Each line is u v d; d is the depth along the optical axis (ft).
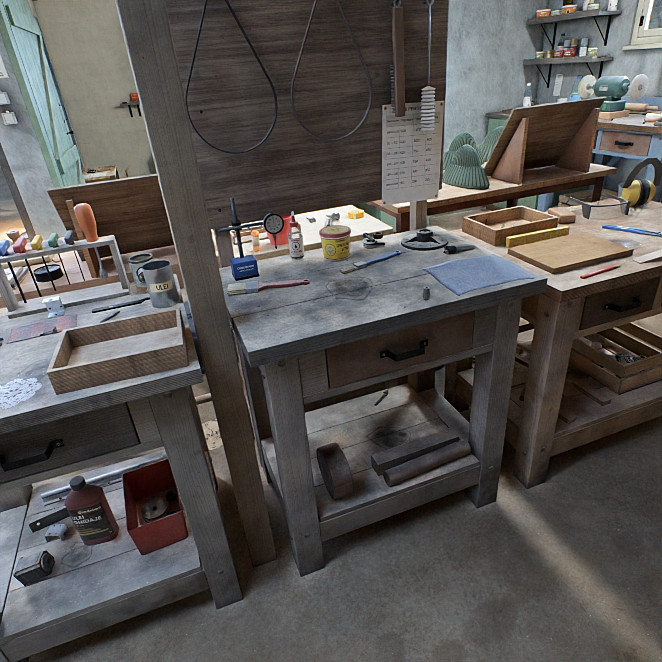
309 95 4.412
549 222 5.455
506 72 14.168
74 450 3.408
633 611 4.362
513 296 4.058
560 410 5.643
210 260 3.450
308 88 4.383
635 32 11.647
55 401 3.099
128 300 4.441
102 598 4.155
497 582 4.696
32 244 4.092
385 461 4.999
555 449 5.520
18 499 5.113
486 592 4.617
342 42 4.315
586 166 6.565
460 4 12.871
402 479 4.875
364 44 4.387
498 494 5.624
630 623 4.275
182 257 3.371
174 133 3.019
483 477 5.247
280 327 3.685
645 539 4.978
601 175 6.667
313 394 3.948
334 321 3.704
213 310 3.624
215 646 4.371
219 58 4.037
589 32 12.705
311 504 4.486
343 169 4.828
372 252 4.971
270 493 5.899
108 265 5.336
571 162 6.782
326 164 4.745
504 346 4.469
